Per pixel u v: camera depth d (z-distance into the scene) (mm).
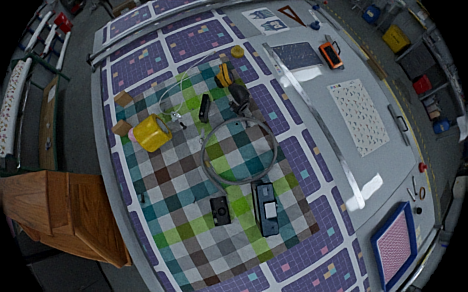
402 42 1625
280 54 727
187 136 628
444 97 1310
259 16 802
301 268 508
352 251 513
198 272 508
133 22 818
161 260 516
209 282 498
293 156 610
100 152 614
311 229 544
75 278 777
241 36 755
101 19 2136
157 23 799
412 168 592
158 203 568
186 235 542
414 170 587
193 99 665
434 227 477
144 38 769
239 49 693
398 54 1952
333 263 506
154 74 701
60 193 409
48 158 1230
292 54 729
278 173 595
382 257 485
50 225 306
